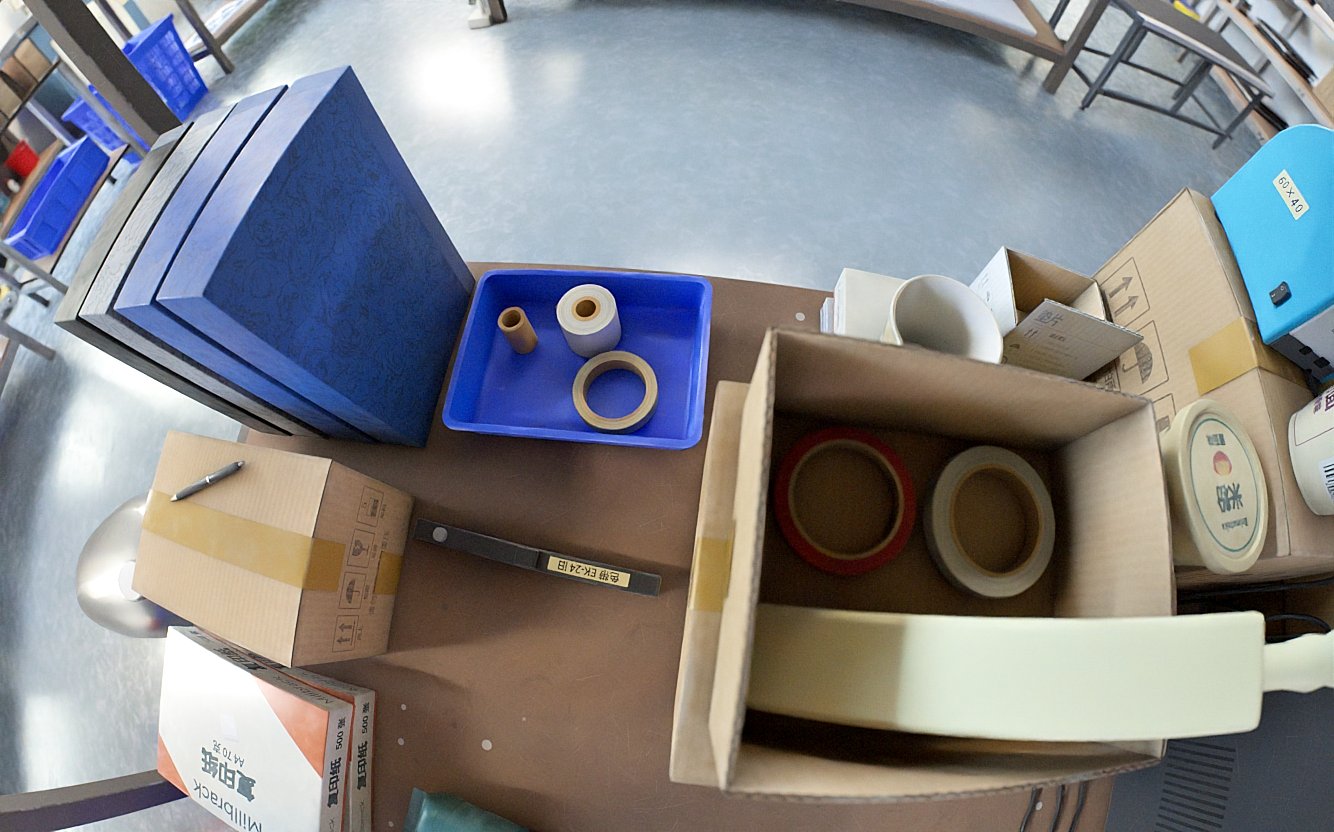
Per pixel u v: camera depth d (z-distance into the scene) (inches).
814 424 13.42
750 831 17.75
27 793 7.31
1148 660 6.25
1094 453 10.87
